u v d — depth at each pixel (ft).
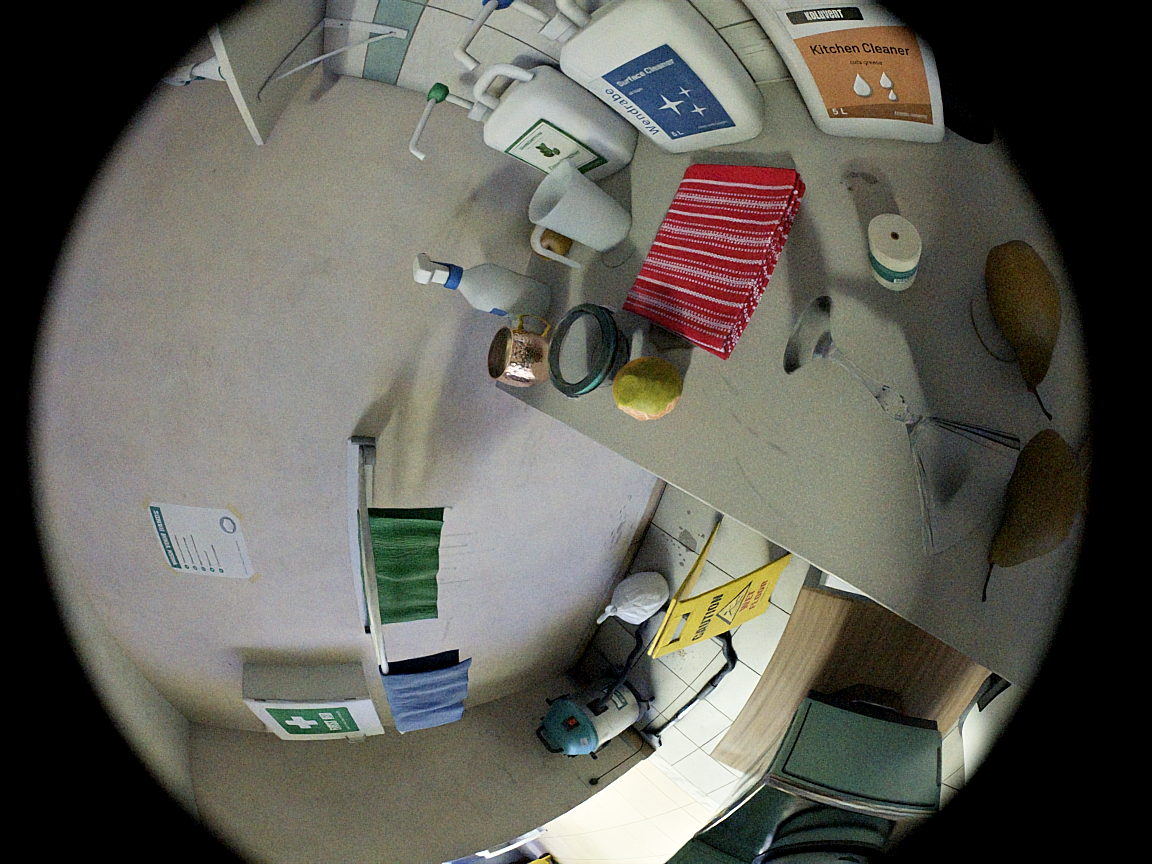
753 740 0.919
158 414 0.758
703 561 3.101
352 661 2.209
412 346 1.814
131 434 0.582
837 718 0.482
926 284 0.343
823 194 0.546
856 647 0.714
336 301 1.418
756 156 0.706
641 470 3.810
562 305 1.633
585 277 1.491
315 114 0.736
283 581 1.626
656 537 4.242
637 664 4.118
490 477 2.531
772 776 0.364
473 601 2.920
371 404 1.775
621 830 3.032
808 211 0.607
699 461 0.960
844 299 0.571
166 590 0.799
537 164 1.358
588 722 3.032
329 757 1.769
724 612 2.249
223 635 1.218
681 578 3.813
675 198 0.975
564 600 3.924
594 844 3.342
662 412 0.955
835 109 0.300
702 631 2.174
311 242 1.175
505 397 2.359
